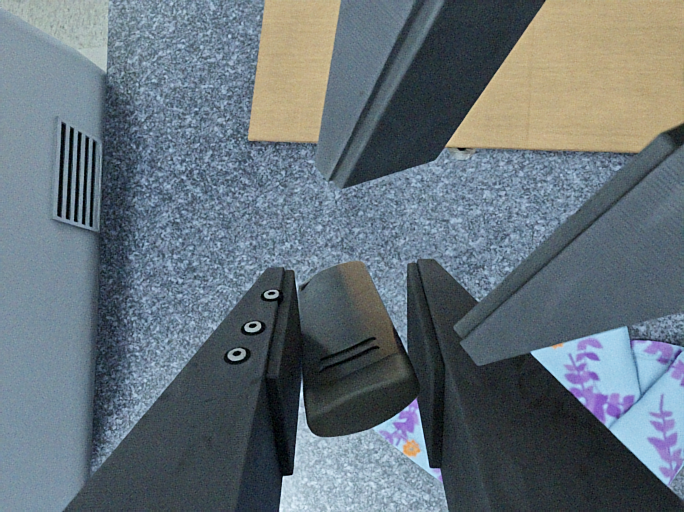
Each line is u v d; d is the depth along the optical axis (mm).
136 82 441
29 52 370
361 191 393
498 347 60
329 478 365
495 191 376
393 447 361
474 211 376
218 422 68
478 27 61
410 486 356
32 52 372
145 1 452
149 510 57
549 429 63
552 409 66
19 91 358
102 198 430
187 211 415
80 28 1523
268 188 406
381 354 90
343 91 65
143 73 441
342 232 391
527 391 69
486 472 58
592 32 378
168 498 58
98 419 401
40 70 379
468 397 69
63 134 397
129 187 427
